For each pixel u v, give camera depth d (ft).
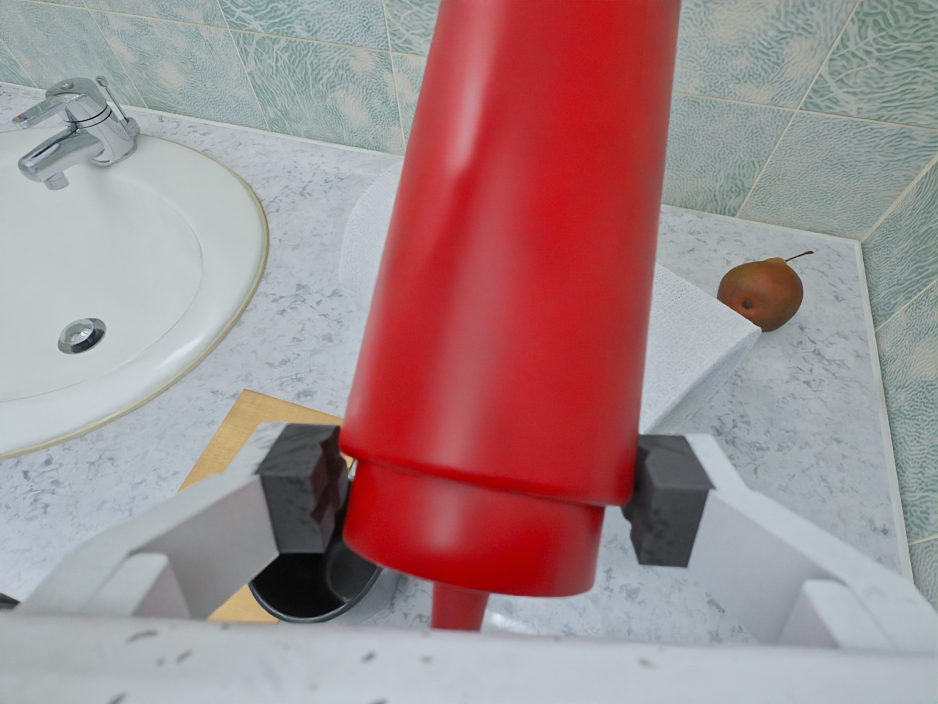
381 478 0.249
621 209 0.260
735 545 0.239
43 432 1.380
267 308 1.647
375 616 1.135
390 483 0.244
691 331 1.067
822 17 1.278
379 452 0.236
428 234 0.259
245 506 0.253
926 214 1.443
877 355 1.479
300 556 1.096
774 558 0.221
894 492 1.255
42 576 1.200
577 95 0.260
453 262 0.246
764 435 1.356
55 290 2.263
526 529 0.229
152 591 0.192
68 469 1.350
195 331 1.556
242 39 1.868
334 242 1.811
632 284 0.262
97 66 2.213
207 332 1.558
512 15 0.275
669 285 1.180
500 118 0.259
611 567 1.181
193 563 0.234
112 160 2.033
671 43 0.312
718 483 0.251
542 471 0.220
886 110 1.402
